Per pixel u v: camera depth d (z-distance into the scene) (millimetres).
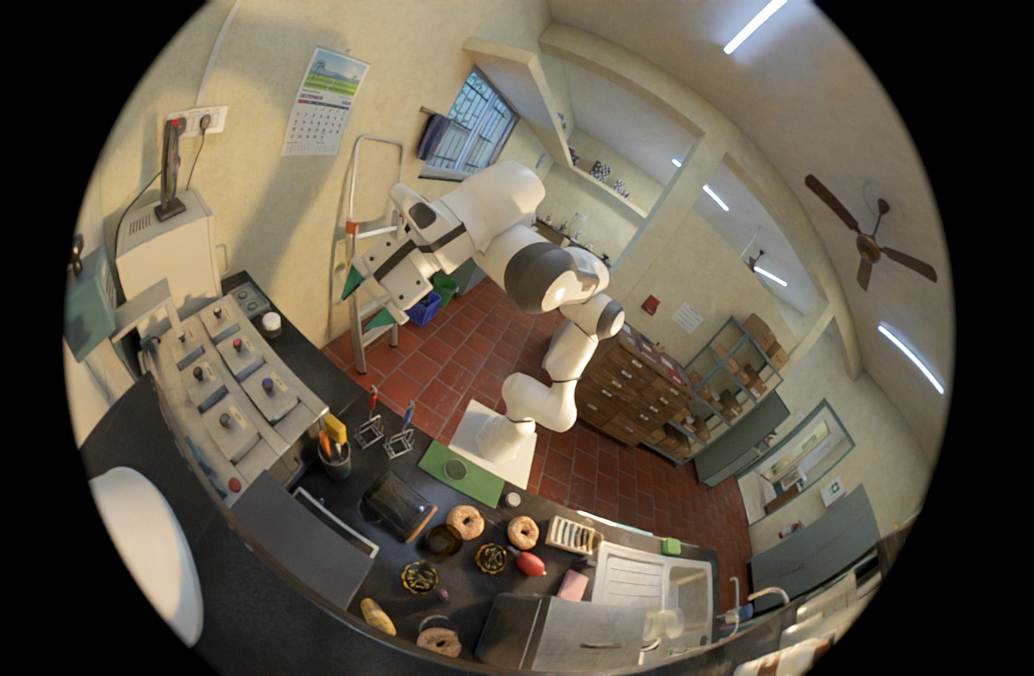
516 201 289
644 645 312
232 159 359
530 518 609
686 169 1444
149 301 67
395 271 280
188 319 281
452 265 300
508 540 533
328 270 1238
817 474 2665
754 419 2050
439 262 284
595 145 4320
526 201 299
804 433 2767
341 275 1382
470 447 911
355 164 898
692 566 602
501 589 417
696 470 2601
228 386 294
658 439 2330
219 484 179
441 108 1162
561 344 749
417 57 707
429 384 1846
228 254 550
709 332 2014
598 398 2088
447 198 272
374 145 966
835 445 2446
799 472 2939
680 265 1857
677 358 2238
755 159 1134
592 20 873
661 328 2161
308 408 390
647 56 1013
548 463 1805
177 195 202
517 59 838
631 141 3194
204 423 204
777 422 1692
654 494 1987
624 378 1928
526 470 943
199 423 207
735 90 719
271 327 558
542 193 311
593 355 2173
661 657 256
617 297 2122
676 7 366
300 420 362
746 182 1361
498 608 344
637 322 2211
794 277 2273
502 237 335
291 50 246
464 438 929
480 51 839
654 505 1874
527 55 814
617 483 1927
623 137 3243
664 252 1857
